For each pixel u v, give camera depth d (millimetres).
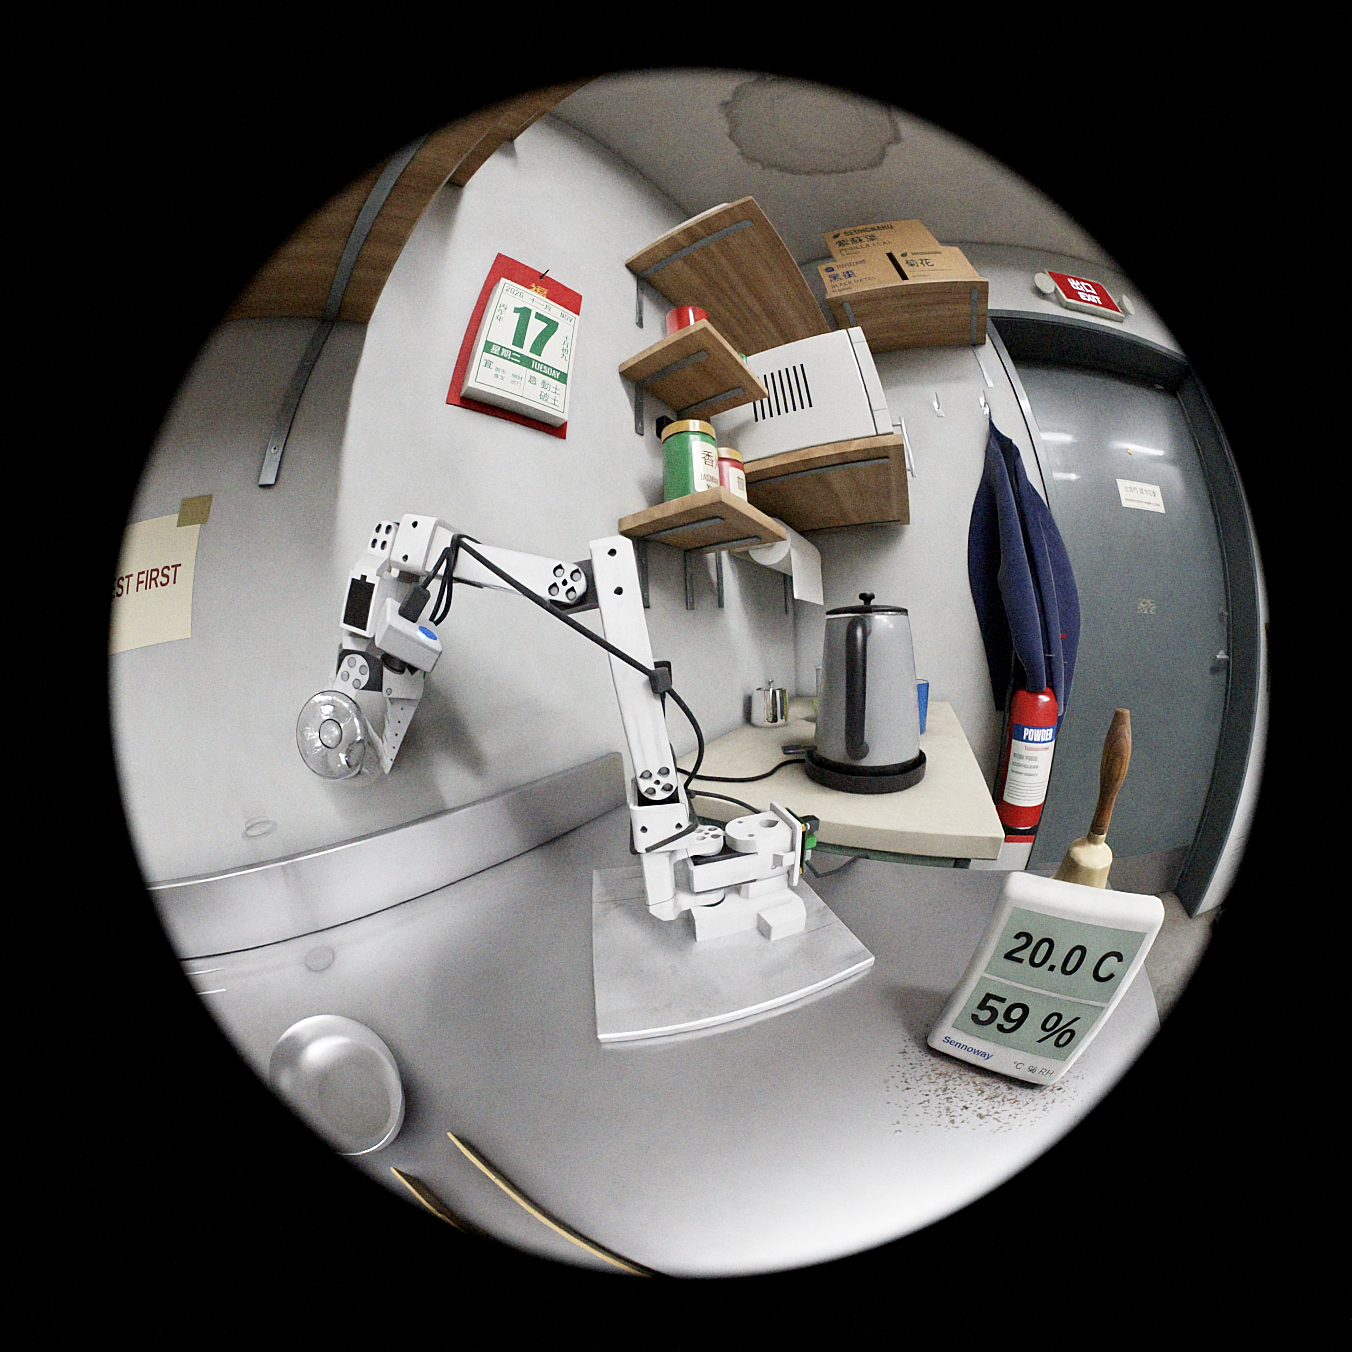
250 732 127
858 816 344
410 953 163
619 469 476
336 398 152
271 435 107
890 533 895
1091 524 604
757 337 678
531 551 369
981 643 778
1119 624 582
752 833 228
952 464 746
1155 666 476
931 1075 75
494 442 312
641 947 206
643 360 428
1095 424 475
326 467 167
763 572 902
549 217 257
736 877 219
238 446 78
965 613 798
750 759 566
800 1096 89
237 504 97
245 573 118
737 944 206
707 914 215
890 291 505
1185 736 352
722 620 724
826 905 234
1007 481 599
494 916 232
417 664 151
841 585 1002
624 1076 109
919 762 421
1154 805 444
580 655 434
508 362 281
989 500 693
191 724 72
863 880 265
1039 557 574
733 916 216
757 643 866
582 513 427
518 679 362
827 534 1005
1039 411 625
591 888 286
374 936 164
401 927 187
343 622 154
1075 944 55
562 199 255
